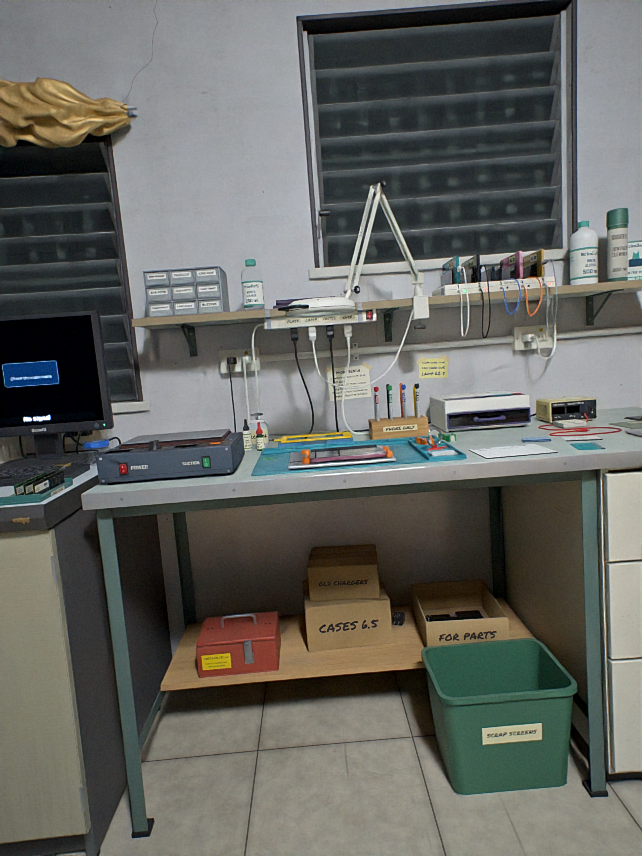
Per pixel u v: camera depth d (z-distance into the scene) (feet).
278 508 5.900
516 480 3.805
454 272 5.121
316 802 4.211
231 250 5.572
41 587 3.557
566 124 5.612
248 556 5.954
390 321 5.409
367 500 5.914
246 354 5.606
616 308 5.737
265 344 5.691
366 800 4.194
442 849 3.756
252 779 4.486
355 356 5.724
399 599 6.054
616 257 5.235
